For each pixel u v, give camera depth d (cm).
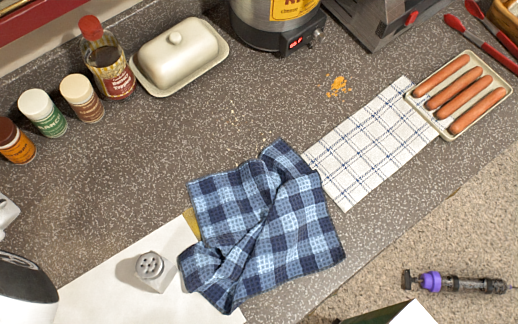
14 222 80.4
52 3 59.5
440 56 96.9
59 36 81.8
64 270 77.6
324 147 87.6
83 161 85.1
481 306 166.0
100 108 86.3
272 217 78.2
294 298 77.1
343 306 164.2
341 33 98.3
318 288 77.8
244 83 92.8
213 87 92.2
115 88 84.7
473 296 167.2
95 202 82.2
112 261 78.3
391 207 83.8
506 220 178.6
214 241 78.0
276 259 76.6
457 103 89.4
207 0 96.9
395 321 90.1
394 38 96.2
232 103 90.9
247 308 76.2
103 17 84.9
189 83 92.3
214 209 82.0
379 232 81.9
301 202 80.2
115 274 77.5
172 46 88.3
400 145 88.2
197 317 75.3
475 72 92.5
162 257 72.1
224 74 93.5
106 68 78.7
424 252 172.7
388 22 86.0
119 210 81.8
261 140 88.0
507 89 93.5
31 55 81.1
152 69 87.0
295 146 87.8
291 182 80.5
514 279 170.1
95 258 78.5
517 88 94.5
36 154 85.3
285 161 84.8
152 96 90.9
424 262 171.3
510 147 190.7
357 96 92.5
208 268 74.7
